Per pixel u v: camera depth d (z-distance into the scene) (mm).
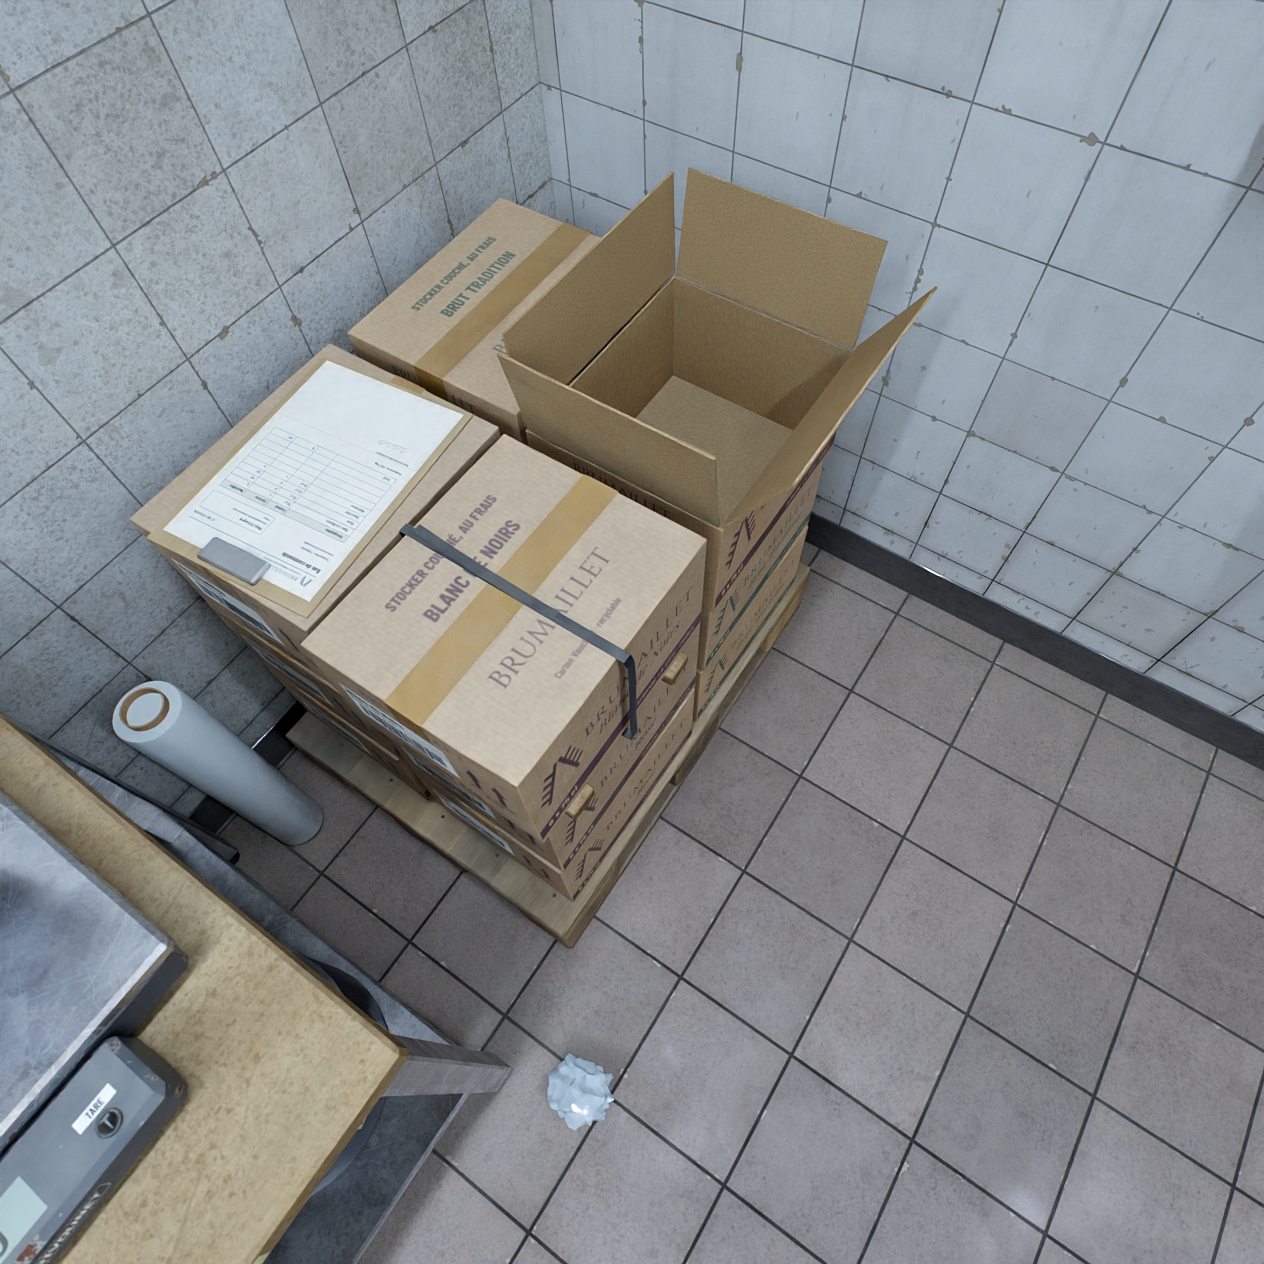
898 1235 1183
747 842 1460
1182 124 854
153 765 1277
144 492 1031
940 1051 1295
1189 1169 1213
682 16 1066
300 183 1007
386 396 1021
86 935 585
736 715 1578
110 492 992
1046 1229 1182
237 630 1143
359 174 1073
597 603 849
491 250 1157
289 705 1497
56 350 861
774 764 1529
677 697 1176
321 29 936
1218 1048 1288
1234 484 1119
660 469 879
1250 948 1357
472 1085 1062
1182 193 900
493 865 1308
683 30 1079
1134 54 833
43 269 814
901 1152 1231
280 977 639
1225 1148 1225
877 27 947
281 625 918
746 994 1341
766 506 1041
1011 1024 1311
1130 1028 1304
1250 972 1340
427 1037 1140
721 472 1191
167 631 1171
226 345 1029
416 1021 1150
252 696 1397
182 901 669
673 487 899
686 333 1200
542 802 839
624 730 981
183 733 1061
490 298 1108
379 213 1131
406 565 877
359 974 1181
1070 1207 1194
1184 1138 1232
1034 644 1595
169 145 858
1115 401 1127
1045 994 1331
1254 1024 1303
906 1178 1215
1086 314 1059
